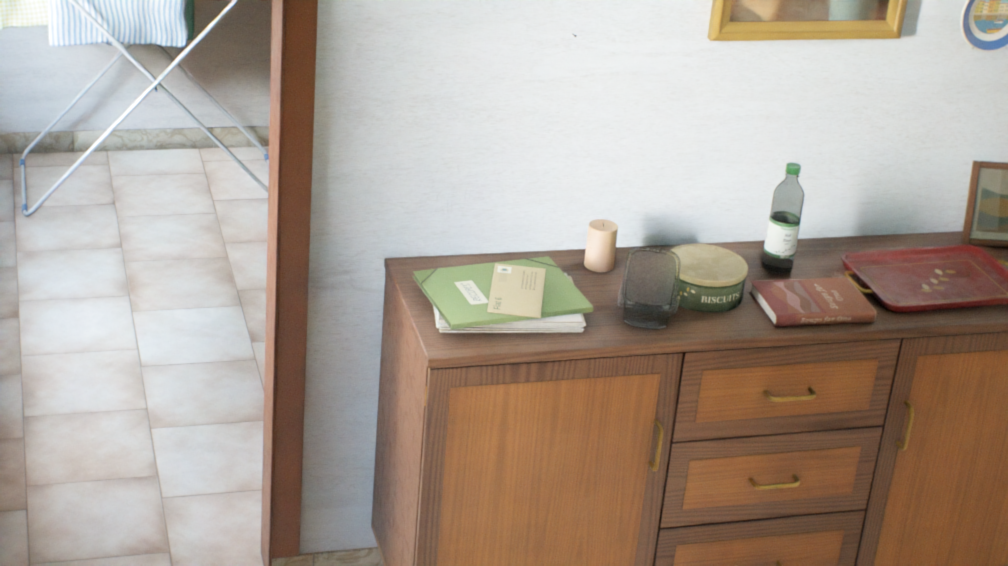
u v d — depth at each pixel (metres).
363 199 3.775
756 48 3.863
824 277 3.929
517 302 3.605
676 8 3.767
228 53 6.282
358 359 3.953
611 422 3.652
